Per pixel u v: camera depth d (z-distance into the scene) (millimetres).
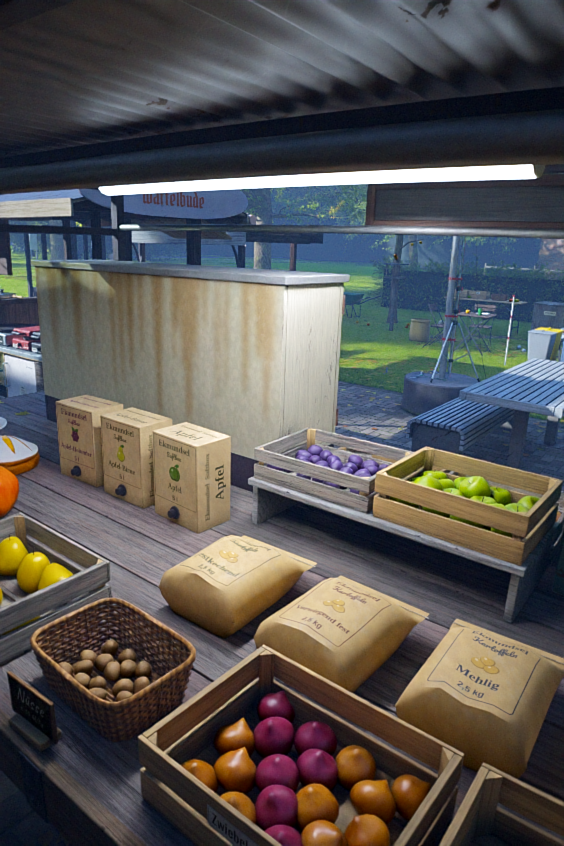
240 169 434
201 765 830
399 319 15728
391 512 1407
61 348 2421
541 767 908
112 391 2265
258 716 960
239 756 847
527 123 309
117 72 1044
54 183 576
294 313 1729
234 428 1902
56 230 2481
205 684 1069
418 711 925
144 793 828
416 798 791
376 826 746
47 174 574
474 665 960
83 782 860
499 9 691
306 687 953
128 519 1700
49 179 577
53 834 1811
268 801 775
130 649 1097
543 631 1247
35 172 588
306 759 849
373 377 8501
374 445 1707
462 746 890
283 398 1770
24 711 945
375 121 1090
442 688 903
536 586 1420
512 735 843
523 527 1210
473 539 1287
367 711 880
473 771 899
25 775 915
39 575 1290
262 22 788
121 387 2224
